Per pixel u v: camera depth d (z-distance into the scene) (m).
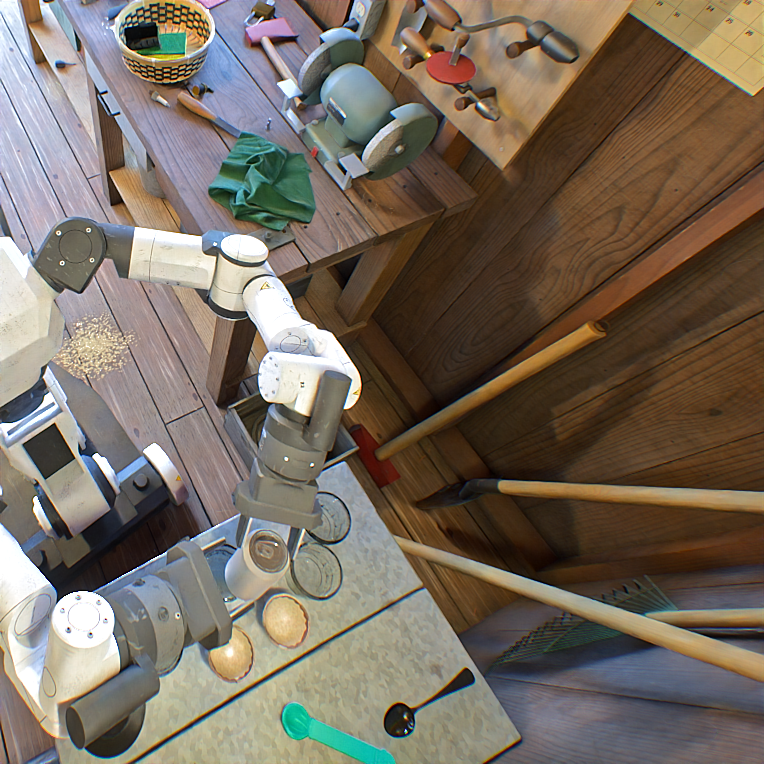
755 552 1.168
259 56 1.678
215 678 0.962
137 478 1.713
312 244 1.346
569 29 1.087
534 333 1.544
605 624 0.841
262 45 1.685
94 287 2.340
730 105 1.012
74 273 0.925
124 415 2.067
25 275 0.910
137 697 0.599
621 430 1.428
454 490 1.841
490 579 1.057
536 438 1.687
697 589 1.191
